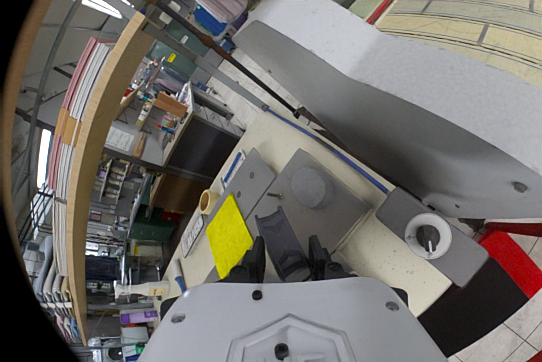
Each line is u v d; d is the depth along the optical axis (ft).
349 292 0.199
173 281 2.126
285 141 1.743
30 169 2.996
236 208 1.507
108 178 6.496
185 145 5.255
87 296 7.239
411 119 0.722
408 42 0.685
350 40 0.773
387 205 0.634
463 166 0.711
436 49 0.611
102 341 4.665
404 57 0.673
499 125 0.429
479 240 2.077
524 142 0.374
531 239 1.771
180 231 8.806
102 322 6.651
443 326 1.611
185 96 6.687
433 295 0.669
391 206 0.624
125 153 4.027
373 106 0.899
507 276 1.434
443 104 0.544
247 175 1.627
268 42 1.014
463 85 0.523
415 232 0.540
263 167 1.533
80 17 3.132
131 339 5.611
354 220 0.928
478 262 0.389
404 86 0.637
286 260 0.386
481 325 1.331
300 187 1.077
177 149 5.122
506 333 1.337
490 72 0.479
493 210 0.830
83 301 1.030
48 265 0.597
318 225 1.035
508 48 0.592
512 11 0.603
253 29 0.944
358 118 1.307
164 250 8.714
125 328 5.962
